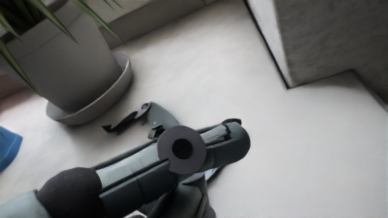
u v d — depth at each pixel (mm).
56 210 60
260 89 198
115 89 273
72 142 266
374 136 134
